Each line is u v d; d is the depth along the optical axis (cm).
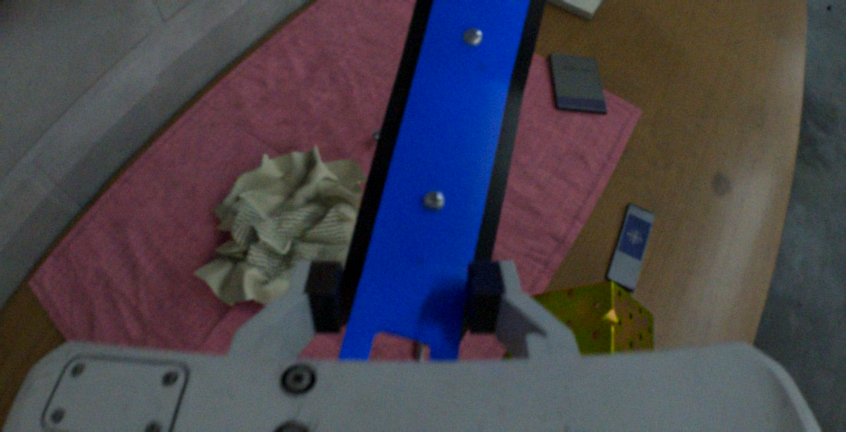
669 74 55.0
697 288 41.8
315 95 52.6
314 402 9.4
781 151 49.7
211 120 51.2
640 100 52.7
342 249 42.9
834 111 173.6
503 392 9.7
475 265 14.6
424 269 15.8
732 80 55.1
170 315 40.7
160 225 45.1
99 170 46.8
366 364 10.4
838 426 110.4
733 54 57.6
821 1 220.6
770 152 49.6
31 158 38.0
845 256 138.9
